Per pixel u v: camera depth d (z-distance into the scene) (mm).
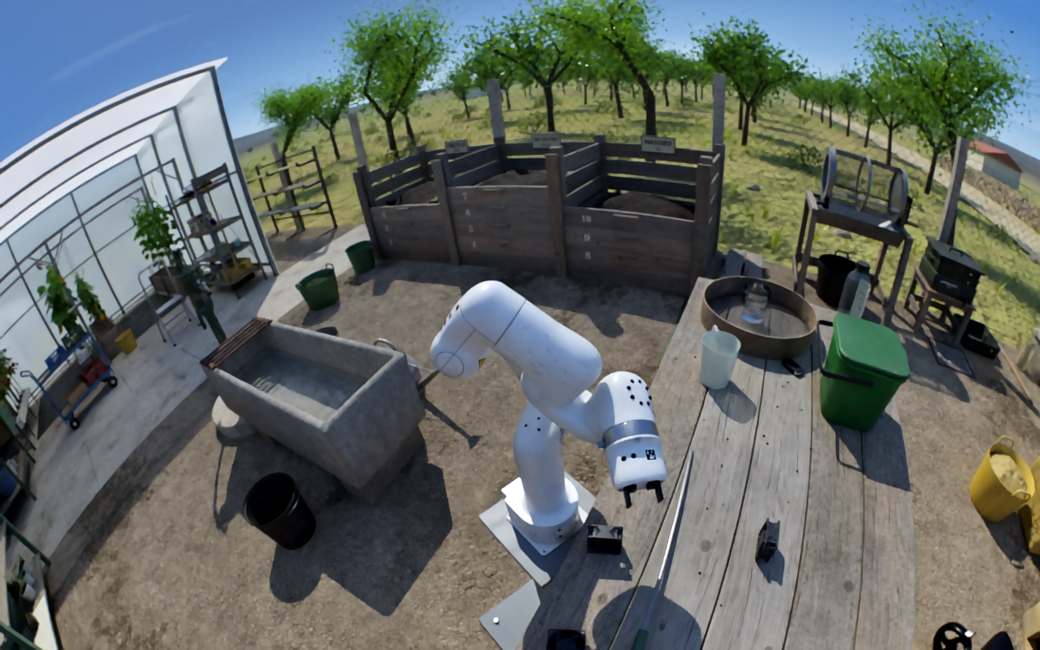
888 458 784
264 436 2177
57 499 1978
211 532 1765
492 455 2014
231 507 1884
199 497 1945
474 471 1953
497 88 3274
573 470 1907
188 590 1506
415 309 3140
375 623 1438
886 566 608
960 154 1687
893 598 560
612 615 646
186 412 2576
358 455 1611
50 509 1894
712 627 605
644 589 673
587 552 736
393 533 1738
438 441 2111
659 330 2632
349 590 1543
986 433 1686
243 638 1357
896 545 633
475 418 2205
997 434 1660
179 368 3127
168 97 2599
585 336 2645
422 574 1589
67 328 3142
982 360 2168
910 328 2510
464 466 1980
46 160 1555
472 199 3136
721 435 899
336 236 5086
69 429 2749
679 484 820
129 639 1253
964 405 1877
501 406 2252
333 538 1730
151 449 2307
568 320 2797
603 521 779
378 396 1637
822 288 2757
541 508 773
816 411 918
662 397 1002
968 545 1264
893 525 665
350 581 1573
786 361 1038
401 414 1795
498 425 2153
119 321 5062
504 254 3392
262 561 1643
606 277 3116
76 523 1794
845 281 2528
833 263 2835
